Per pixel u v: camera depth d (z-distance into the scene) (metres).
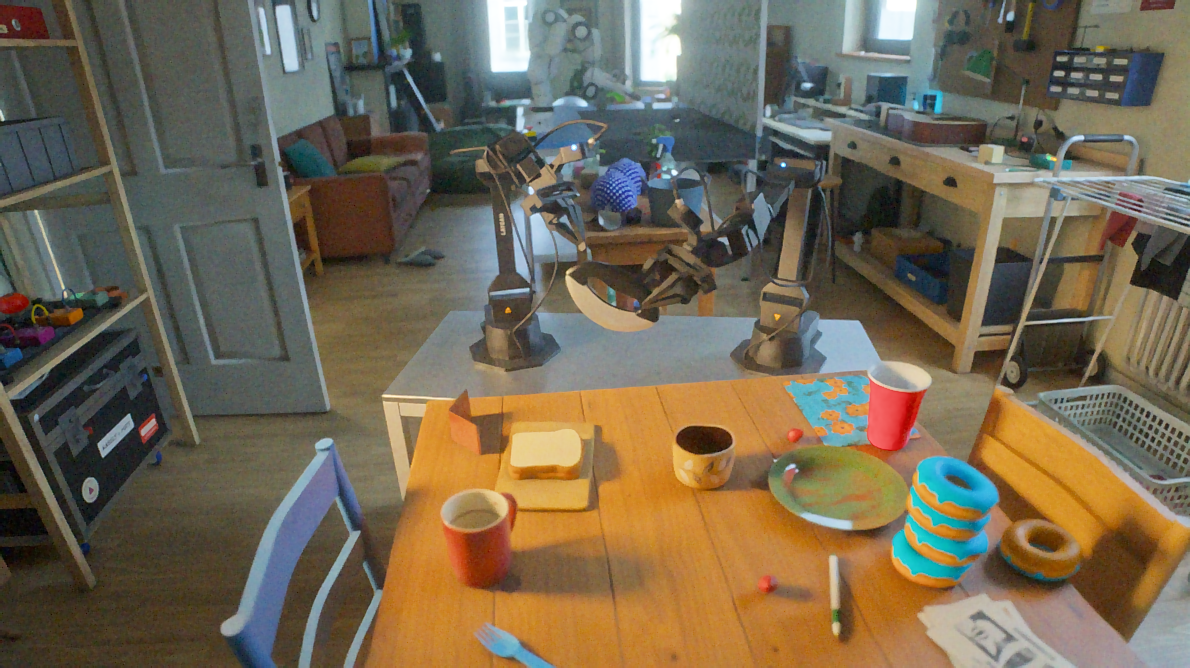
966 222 3.638
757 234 1.170
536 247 3.847
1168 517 0.736
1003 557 0.801
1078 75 2.563
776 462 0.997
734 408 1.184
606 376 1.478
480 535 0.770
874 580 0.795
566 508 0.940
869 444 1.064
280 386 2.621
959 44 3.370
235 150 2.232
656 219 2.230
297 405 2.660
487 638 0.731
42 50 2.053
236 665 1.558
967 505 0.708
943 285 3.035
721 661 0.701
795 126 4.514
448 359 1.577
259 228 2.350
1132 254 2.524
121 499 2.165
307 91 5.467
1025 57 2.997
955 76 3.562
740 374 1.467
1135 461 2.168
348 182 4.129
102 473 1.929
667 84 8.720
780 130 4.516
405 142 5.803
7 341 1.694
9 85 2.090
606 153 3.519
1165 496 1.793
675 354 1.566
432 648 0.727
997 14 3.155
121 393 2.061
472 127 6.672
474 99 8.619
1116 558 0.800
